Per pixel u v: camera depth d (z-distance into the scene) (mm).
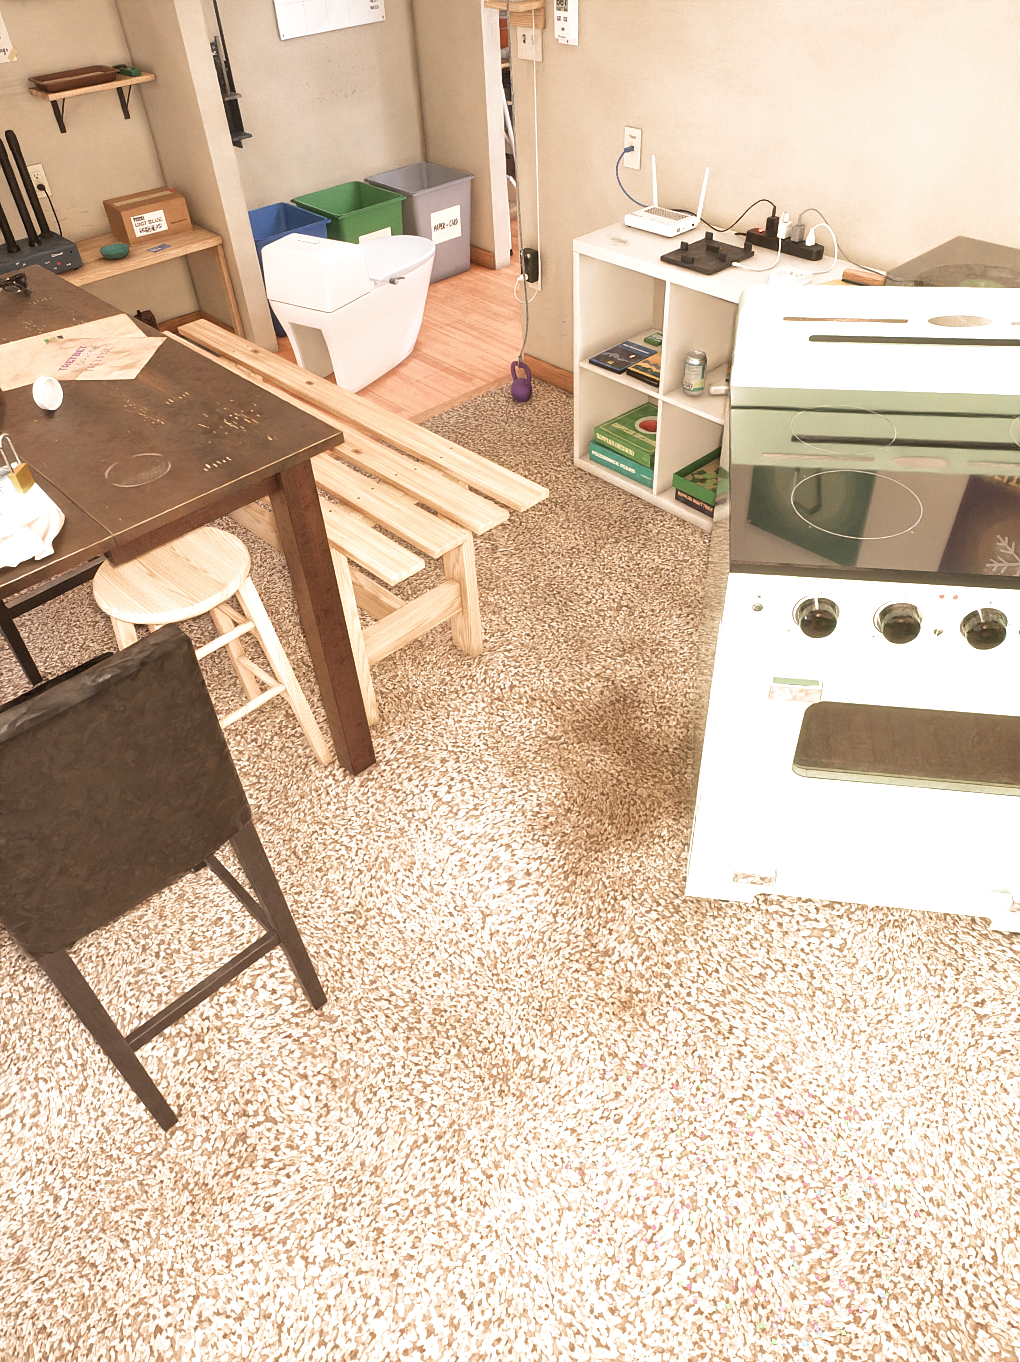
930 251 2464
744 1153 1647
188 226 3896
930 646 1456
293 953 1762
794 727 1620
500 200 4619
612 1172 1634
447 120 4544
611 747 2364
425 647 2678
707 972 1902
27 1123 1742
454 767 2339
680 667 2568
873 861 1829
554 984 1898
